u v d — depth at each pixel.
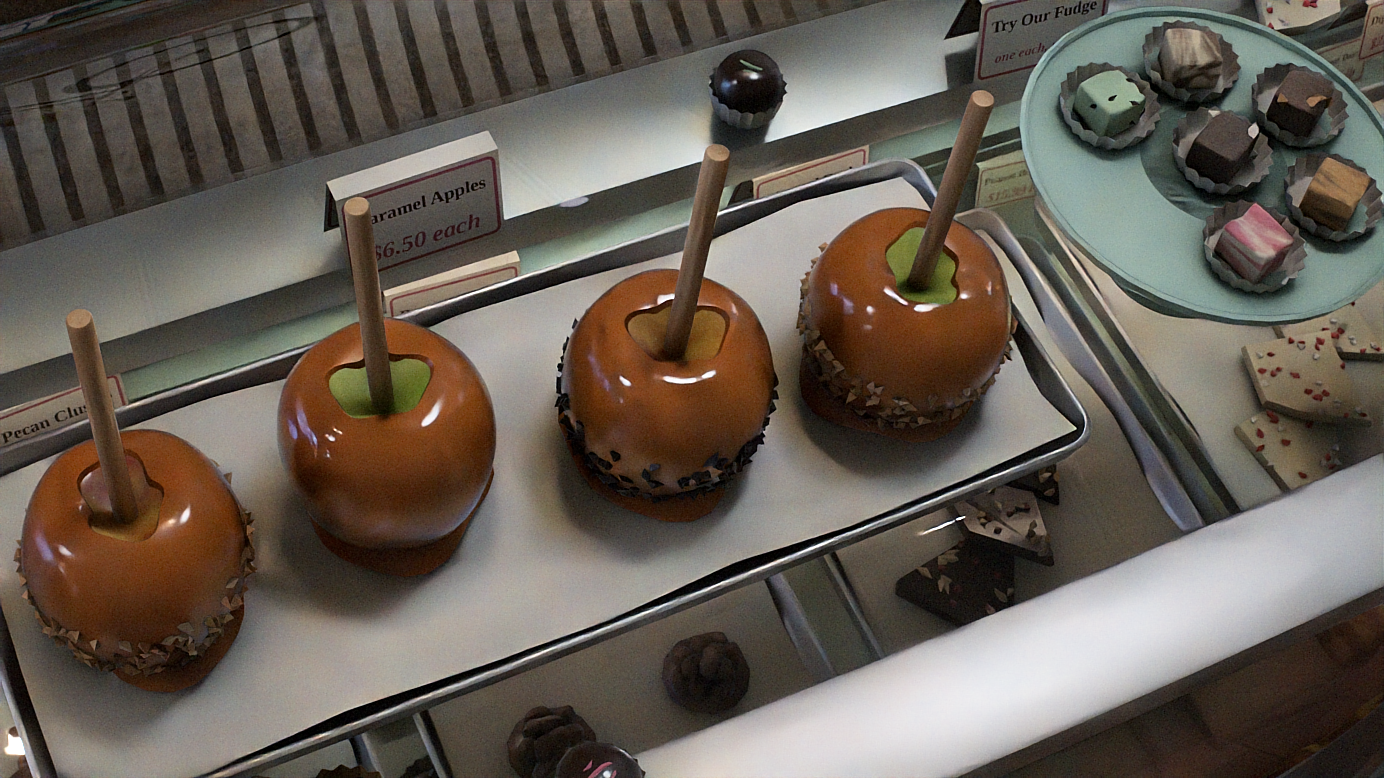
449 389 0.658
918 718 0.688
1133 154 0.768
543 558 0.704
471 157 0.756
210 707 0.657
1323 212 0.752
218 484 0.639
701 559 0.710
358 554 0.692
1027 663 0.705
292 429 0.656
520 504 0.715
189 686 0.660
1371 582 0.740
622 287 0.693
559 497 0.719
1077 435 0.751
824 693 0.690
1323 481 0.764
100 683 0.652
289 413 0.658
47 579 0.613
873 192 0.810
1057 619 0.717
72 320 0.549
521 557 0.703
